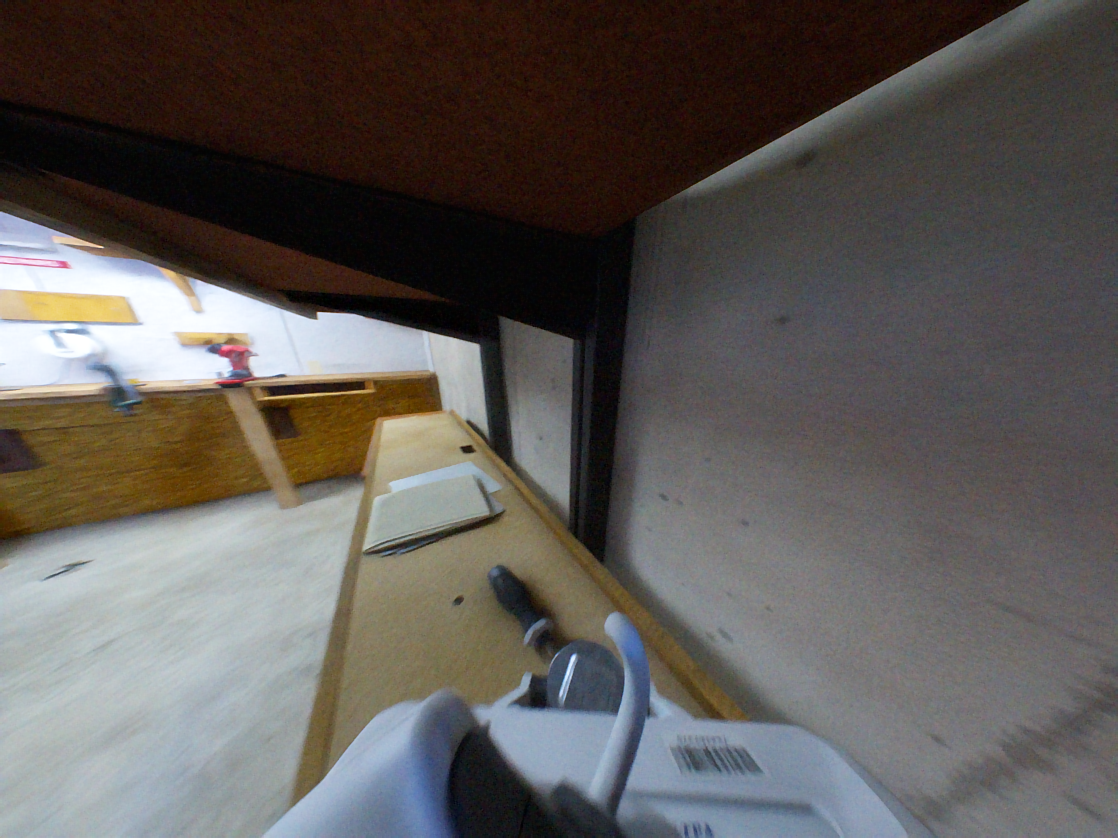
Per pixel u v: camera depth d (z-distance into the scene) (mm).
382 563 360
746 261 181
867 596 161
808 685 198
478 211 186
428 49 85
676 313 232
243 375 1378
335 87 97
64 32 80
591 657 160
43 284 1226
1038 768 122
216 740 679
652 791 89
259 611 1013
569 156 133
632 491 326
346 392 1611
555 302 252
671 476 271
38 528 1446
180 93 99
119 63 89
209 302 1481
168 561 1254
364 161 136
